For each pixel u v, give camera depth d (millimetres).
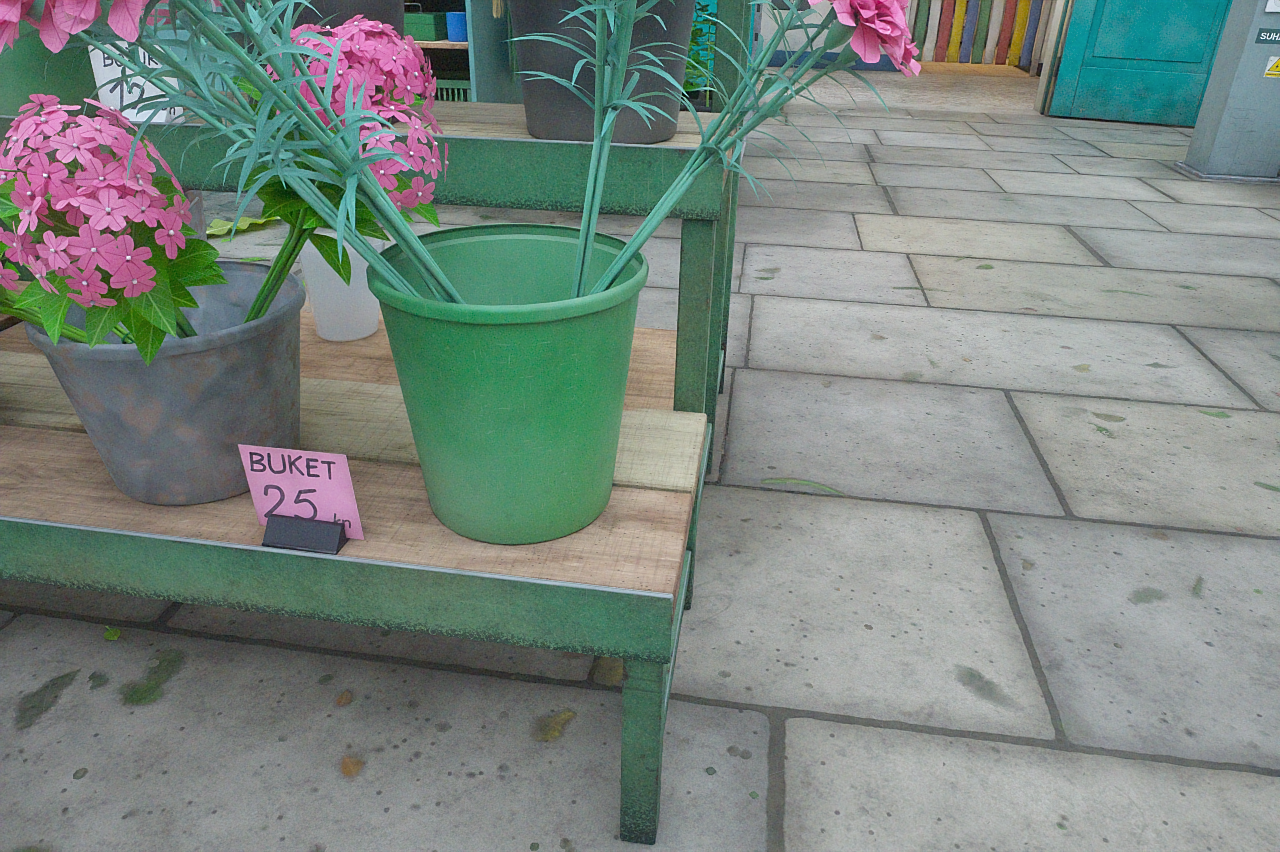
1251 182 3171
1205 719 842
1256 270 2184
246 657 890
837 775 776
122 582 649
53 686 847
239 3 770
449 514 644
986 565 1058
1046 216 2627
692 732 816
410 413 619
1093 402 1474
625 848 707
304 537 630
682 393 845
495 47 3208
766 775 774
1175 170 3335
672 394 1231
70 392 629
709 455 1218
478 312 526
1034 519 1150
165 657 887
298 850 697
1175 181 3148
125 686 850
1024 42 6351
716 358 1147
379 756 783
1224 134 3152
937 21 6373
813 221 2505
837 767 784
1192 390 1527
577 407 590
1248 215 2709
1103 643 937
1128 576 1044
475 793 750
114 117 462
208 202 2556
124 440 637
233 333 616
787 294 1932
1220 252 2323
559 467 611
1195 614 983
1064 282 2056
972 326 1782
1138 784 772
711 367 1155
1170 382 1555
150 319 447
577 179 756
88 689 845
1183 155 3636
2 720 808
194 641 909
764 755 794
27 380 874
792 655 912
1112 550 1091
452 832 716
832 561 1059
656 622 587
